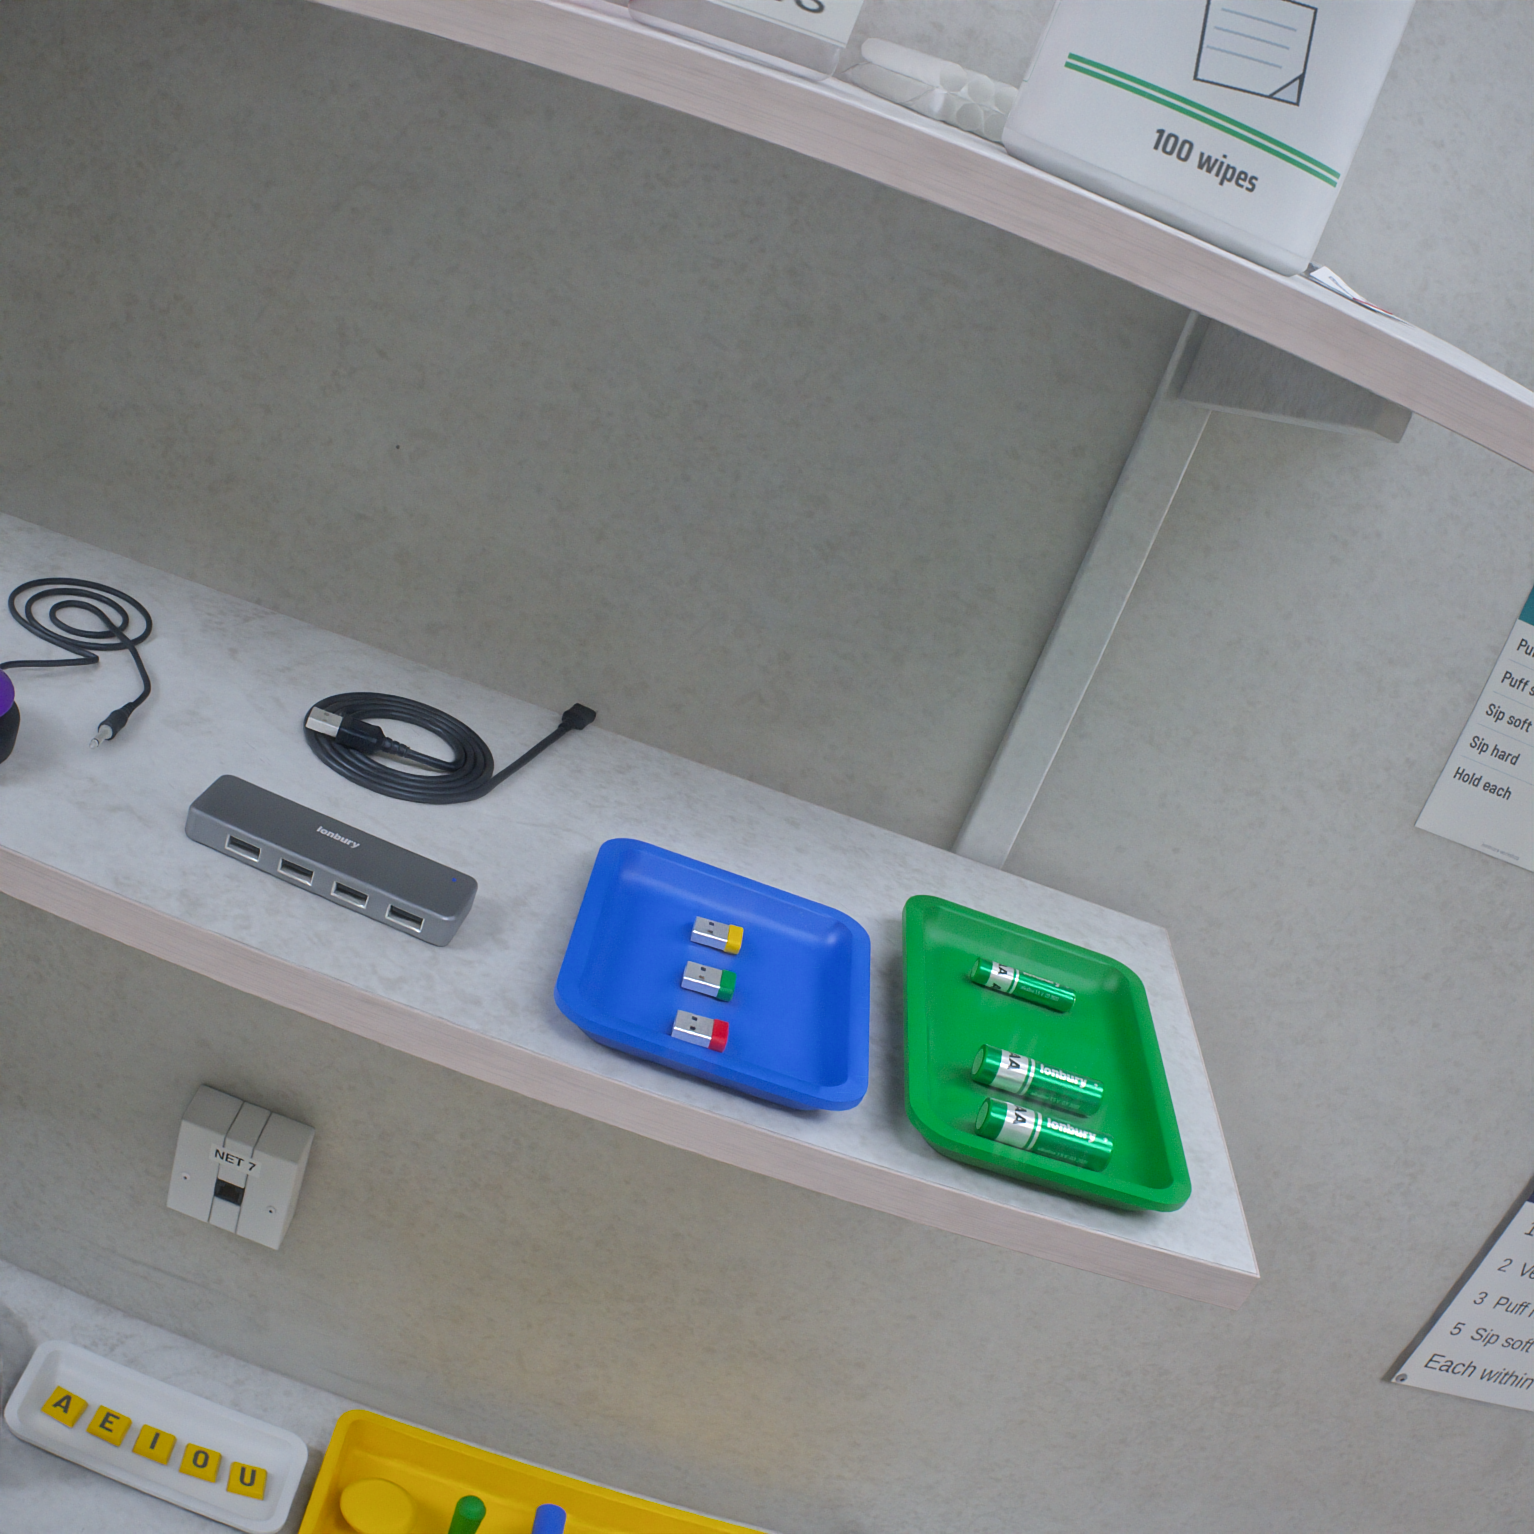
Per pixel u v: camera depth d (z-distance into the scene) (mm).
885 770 787
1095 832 793
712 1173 889
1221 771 776
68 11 657
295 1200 904
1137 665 758
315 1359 974
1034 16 643
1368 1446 959
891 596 752
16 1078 902
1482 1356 918
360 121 677
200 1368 959
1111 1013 689
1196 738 770
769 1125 550
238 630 726
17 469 750
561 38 411
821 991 629
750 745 786
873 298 698
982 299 695
